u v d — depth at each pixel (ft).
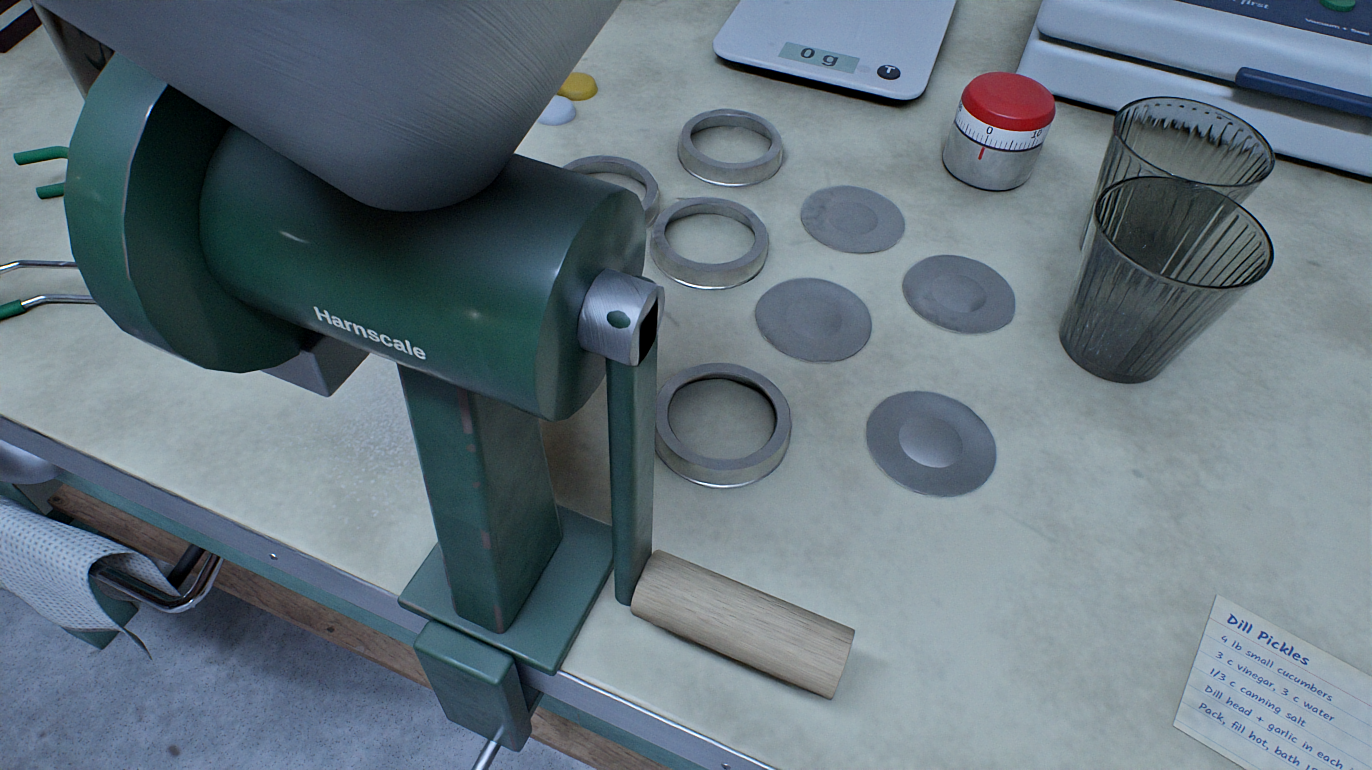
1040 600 1.348
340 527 1.380
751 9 2.380
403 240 0.722
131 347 1.600
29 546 2.135
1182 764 1.199
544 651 1.237
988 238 1.895
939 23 2.372
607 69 2.266
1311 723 1.241
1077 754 1.202
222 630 4.236
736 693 1.237
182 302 0.794
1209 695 1.261
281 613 3.520
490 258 0.703
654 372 0.857
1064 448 1.538
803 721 1.215
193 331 0.818
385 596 1.324
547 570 1.318
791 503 1.442
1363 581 1.392
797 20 2.351
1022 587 1.361
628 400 0.827
